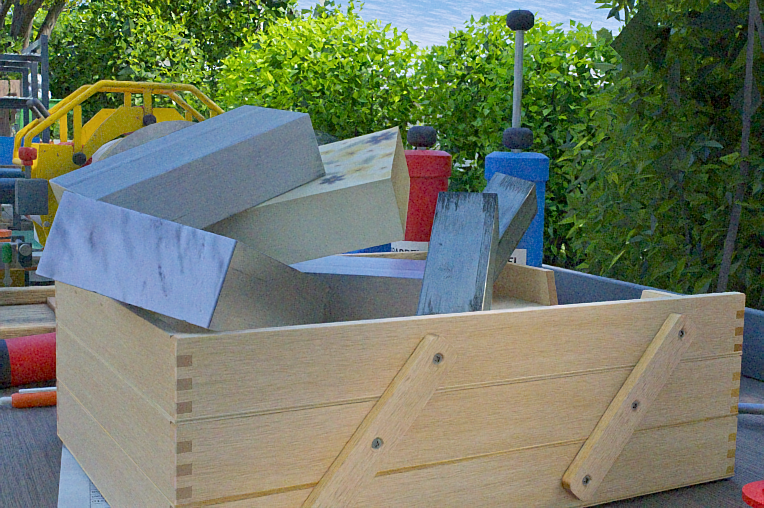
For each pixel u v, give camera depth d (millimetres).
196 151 570
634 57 2968
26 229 5825
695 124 2885
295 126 584
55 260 439
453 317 479
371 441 454
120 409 495
